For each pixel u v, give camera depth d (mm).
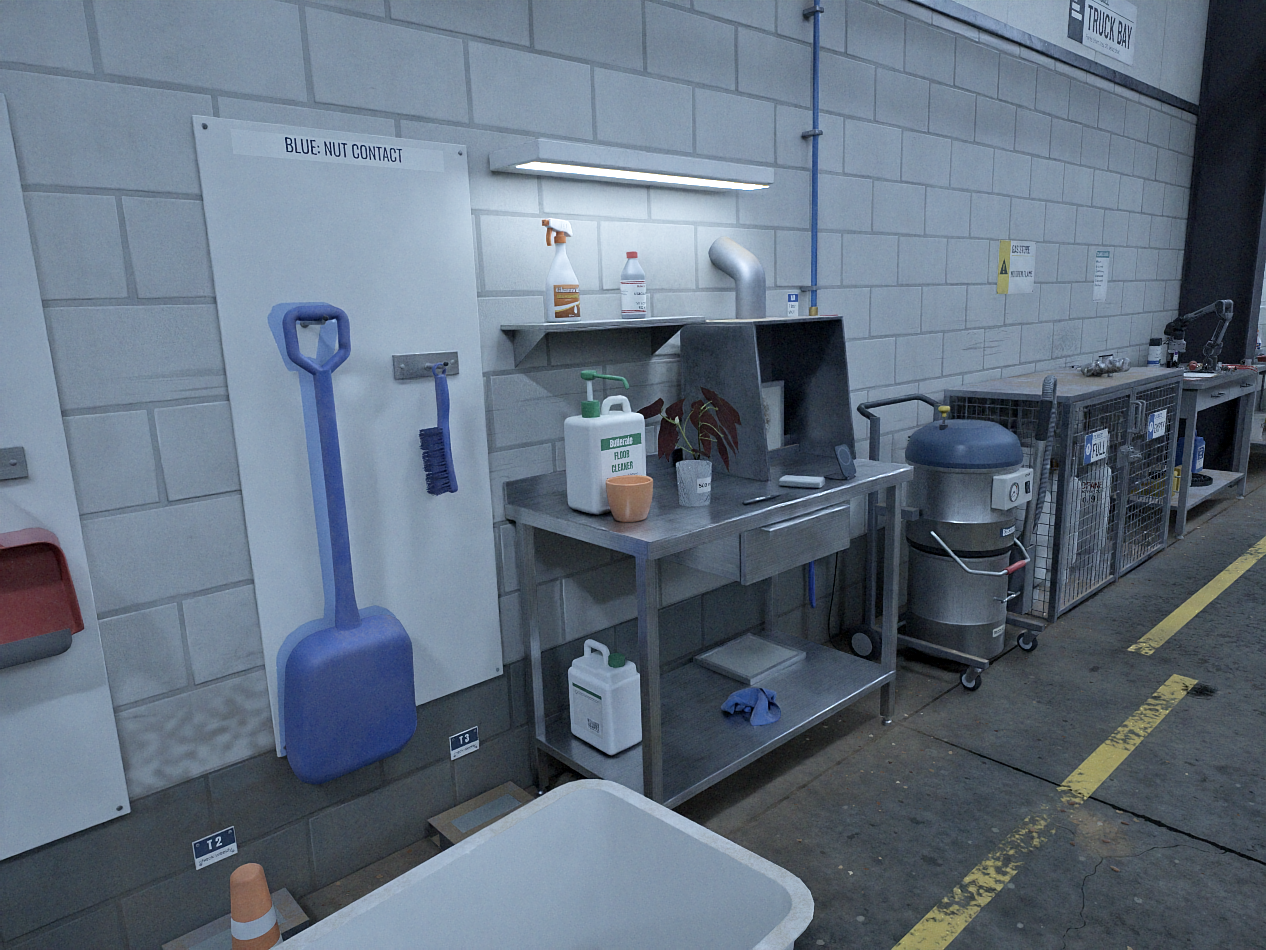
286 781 2034
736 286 2709
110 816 1773
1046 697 3009
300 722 1945
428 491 2126
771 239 2973
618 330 2553
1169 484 4534
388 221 2010
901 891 2056
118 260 1661
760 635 3143
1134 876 2080
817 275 3178
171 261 1723
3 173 1516
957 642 3185
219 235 1767
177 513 1794
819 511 2332
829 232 3195
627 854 1413
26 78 1529
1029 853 2178
